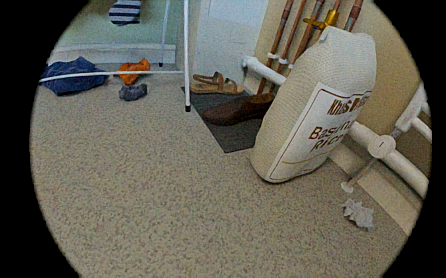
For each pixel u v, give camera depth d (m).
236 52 0.788
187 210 0.334
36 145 0.347
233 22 0.689
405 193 0.390
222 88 0.749
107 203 0.304
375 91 0.437
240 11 0.670
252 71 0.844
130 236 0.272
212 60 0.760
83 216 0.273
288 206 0.392
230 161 0.463
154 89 0.677
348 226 0.380
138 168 0.381
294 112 0.305
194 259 0.270
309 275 0.283
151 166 0.394
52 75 0.513
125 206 0.309
